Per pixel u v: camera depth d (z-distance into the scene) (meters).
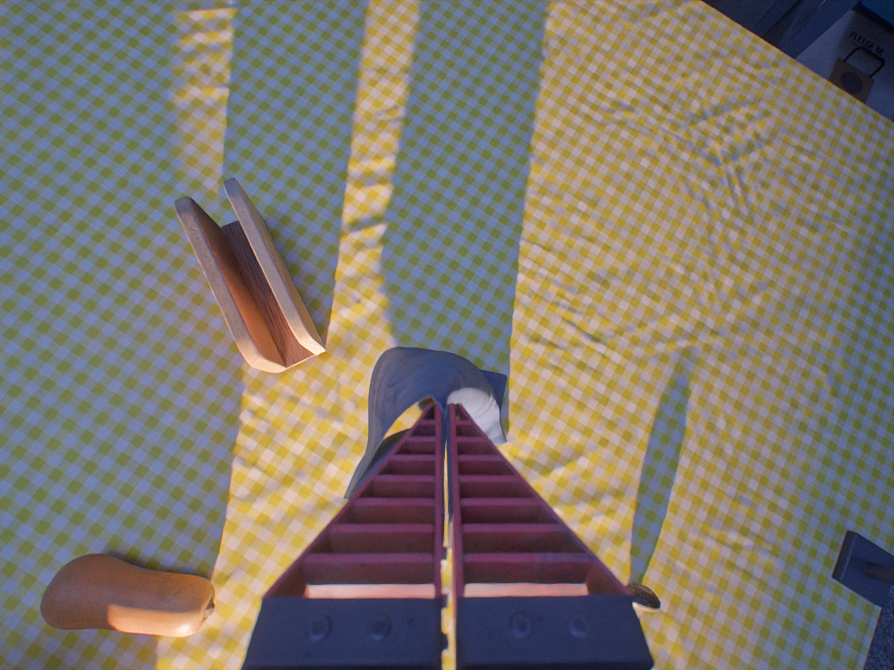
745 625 0.468
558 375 0.496
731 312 0.539
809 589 0.484
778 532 0.493
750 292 0.548
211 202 0.484
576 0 0.602
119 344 0.444
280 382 0.457
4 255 0.447
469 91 0.553
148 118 0.494
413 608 0.088
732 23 0.630
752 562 0.482
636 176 0.560
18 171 0.465
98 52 0.502
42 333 0.437
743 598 0.474
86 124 0.484
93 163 0.476
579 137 0.560
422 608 0.088
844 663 0.474
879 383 0.546
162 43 0.514
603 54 0.590
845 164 0.606
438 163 0.528
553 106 0.564
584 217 0.539
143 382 0.440
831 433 0.524
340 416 0.458
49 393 0.428
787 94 0.617
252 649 0.081
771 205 0.577
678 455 0.495
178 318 0.456
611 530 0.470
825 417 0.527
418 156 0.527
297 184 0.501
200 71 0.513
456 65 0.558
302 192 0.500
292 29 0.539
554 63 0.578
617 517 0.473
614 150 0.563
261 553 0.424
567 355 0.502
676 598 0.465
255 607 0.415
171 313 0.456
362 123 0.526
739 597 0.473
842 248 0.578
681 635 0.458
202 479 0.430
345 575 0.100
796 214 0.579
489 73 0.562
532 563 0.099
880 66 1.074
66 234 0.459
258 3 0.540
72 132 0.480
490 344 0.493
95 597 0.357
